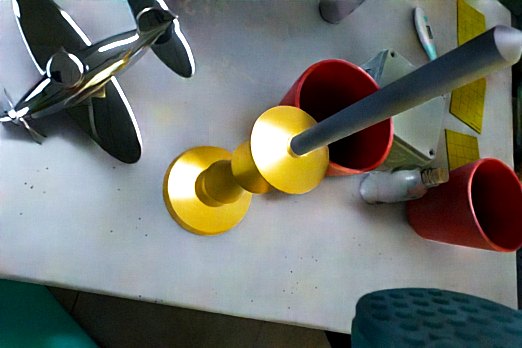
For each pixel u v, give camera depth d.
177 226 0.306
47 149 0.271
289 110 0.188
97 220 0.278
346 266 0.379
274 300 0.334
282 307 0.336
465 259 0.470
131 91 0.310
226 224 0.313
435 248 0.448
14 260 0.249
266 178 0.174
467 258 0.472
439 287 0.438
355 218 0.397
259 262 0.334
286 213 0.358
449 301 0.061
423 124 0.397
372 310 0.058
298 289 0.348
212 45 0.356
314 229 0.369
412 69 0.407
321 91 0.340
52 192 0.267
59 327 0.911
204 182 0.272
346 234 0.387
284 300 0.338
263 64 0.380
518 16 2.432
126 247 0.284
